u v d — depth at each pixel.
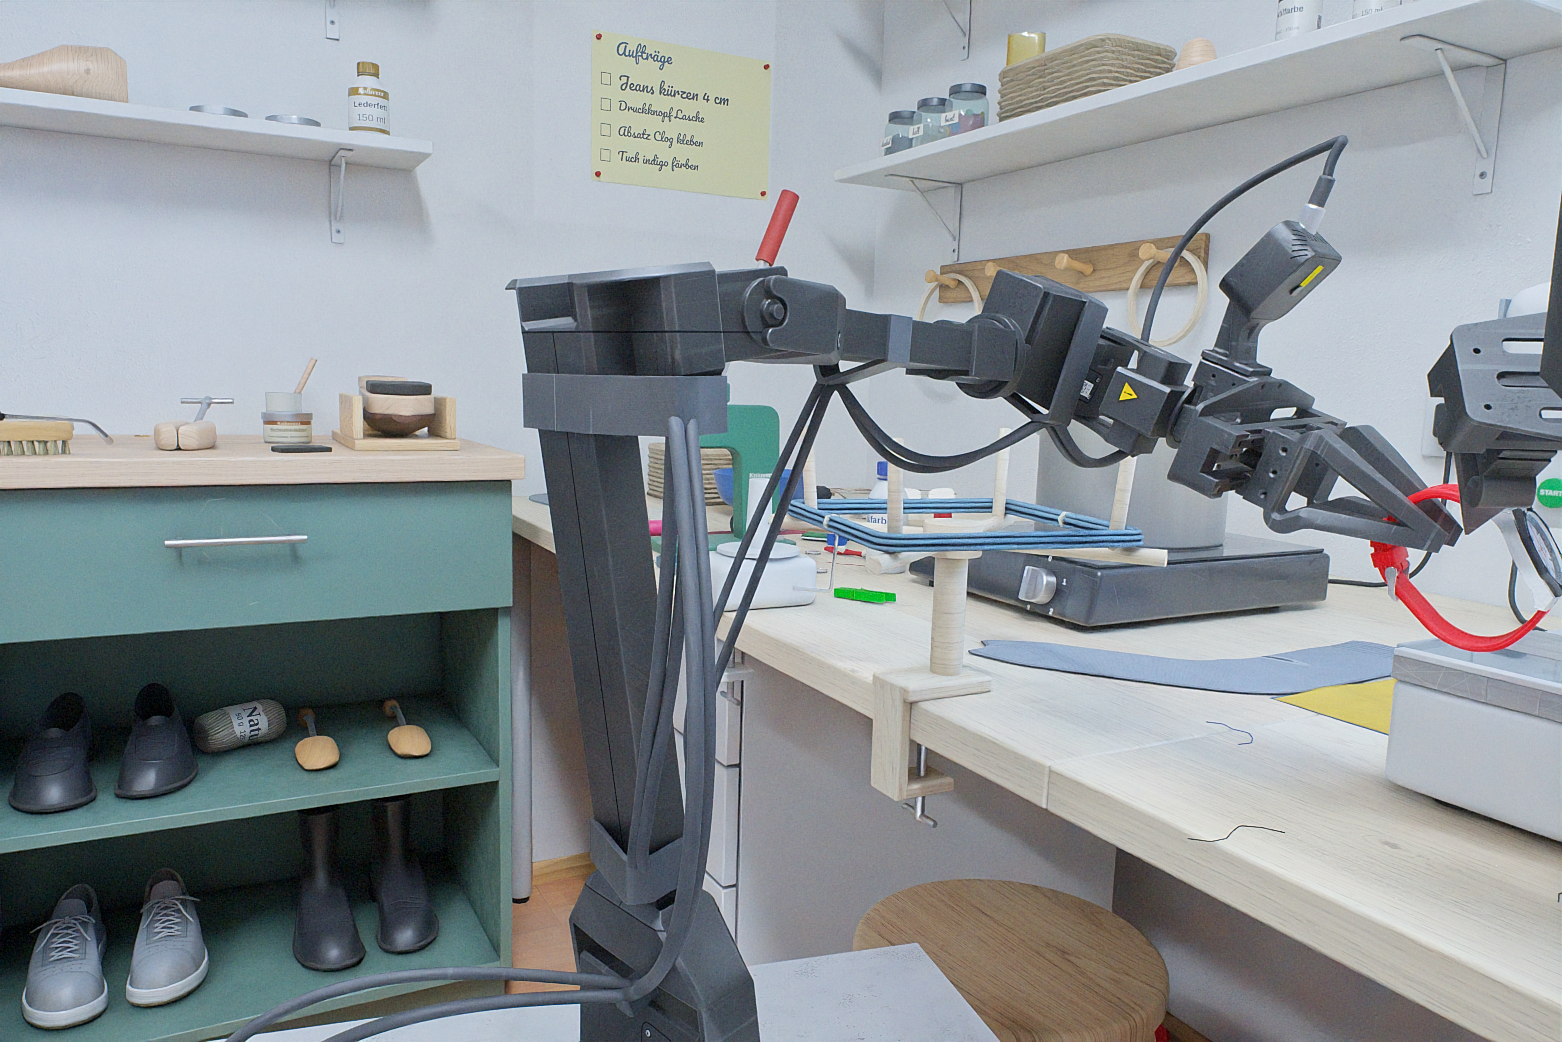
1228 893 0.549
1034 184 1.856
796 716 1.237
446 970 0.440
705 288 0.400
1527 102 1.175
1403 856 0.544
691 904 0.384
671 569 0.399
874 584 1.229
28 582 1.284
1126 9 1.662
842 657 0.902
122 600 1.332
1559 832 0.548
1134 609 1.025
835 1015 0.712
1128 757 0.678
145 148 1.661
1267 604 1.116
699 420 0.394
